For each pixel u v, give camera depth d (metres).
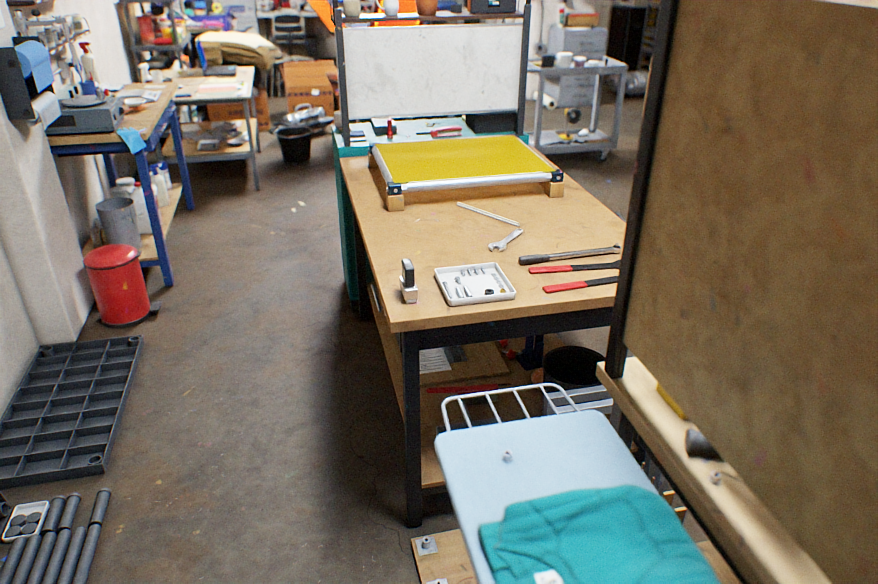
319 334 3.285
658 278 1.250
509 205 2.513
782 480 0.970
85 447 2.508
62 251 3.167
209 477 2.425
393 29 2.876
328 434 2.633
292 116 6.137
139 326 3.349
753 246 0.976
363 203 2.529
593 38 7.194
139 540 2.174
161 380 2.948
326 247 4.188
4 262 2.907
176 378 2.961
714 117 1.032
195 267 3.937
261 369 3.022
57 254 3.099
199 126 5.592
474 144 2.892
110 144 3.281
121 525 2.229
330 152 5.983
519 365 2.712
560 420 1.380
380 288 1.929
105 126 3.222
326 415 2.736
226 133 5.325
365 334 3.286
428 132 3.243
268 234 4.366
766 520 1.120
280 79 8.887
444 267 2.049
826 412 0.870
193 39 6.972
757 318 0.985
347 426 2.676
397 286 1.939
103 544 2.160
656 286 1.261
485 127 3.251
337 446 2.572
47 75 2.865
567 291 1.914
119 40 5.420
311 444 2.582
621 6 9.271
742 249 1.001
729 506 1.147
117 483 2.398
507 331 1.989
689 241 1.136
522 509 1.105
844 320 0.824
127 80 5.541
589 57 5.642
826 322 0.853
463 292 1.901
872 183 0.762
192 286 3.727
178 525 2.229
